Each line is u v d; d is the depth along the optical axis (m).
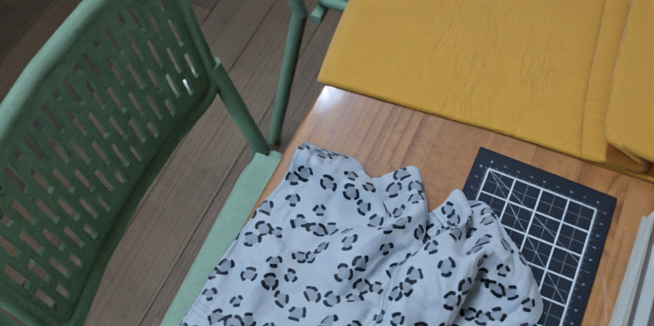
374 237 0.491
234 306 0.492
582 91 0.583
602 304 0.504
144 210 1.390
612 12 0.618
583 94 0.582
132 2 0.656
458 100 0.577
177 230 1.371
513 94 0.580
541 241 0.521
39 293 1.313
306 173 0.526
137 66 0.701
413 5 0.620
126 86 0.697
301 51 1.565
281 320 0.491
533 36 0.608
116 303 1.306
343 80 0.585
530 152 0.559
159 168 0.788
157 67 0.729
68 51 0.600
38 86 0.579
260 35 1.585
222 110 1.494
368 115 0.572
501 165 0.549
